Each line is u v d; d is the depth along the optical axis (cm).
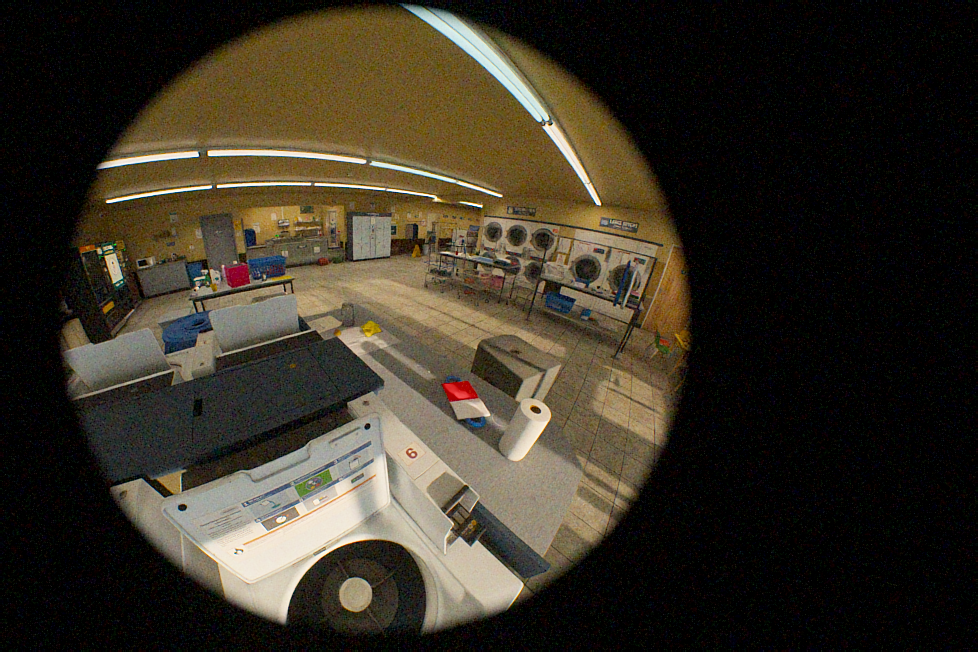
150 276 480.9
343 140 232.1
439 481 46.3
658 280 310.3
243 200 599.9
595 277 428.3
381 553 74.7
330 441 39.8
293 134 201.3
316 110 151.9
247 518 32.1
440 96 126.5
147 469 40.1
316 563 69.3
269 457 52.5
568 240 464.9
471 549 43.4
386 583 61.4
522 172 300.9
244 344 111.5
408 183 547.9
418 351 136.4
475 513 49.1
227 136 177.0
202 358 87.3
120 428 48.6
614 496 102.7
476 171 348.3
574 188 318.9
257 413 64.1
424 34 67.8
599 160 169.2
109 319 290.8
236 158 254.8
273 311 112.2
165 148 163.6
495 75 83.1
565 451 67.5
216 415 61.2
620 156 141.3
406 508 54.2
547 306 396.9
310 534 42.3
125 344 71.2
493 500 56.0
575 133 133.2
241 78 92.8
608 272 401.9
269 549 36.2
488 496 57.5
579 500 108.8
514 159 246.1
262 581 35.8
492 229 694.7
